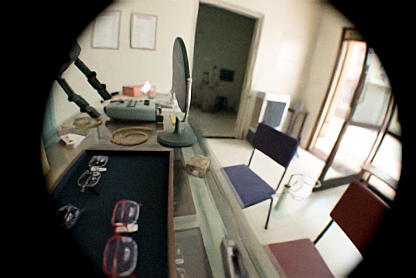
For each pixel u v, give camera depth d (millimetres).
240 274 165
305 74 2969
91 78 353
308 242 745
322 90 2704
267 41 2465
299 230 1334
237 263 187
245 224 276
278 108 2761
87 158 343
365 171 1735
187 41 2129
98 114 372
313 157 2897
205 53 4760
